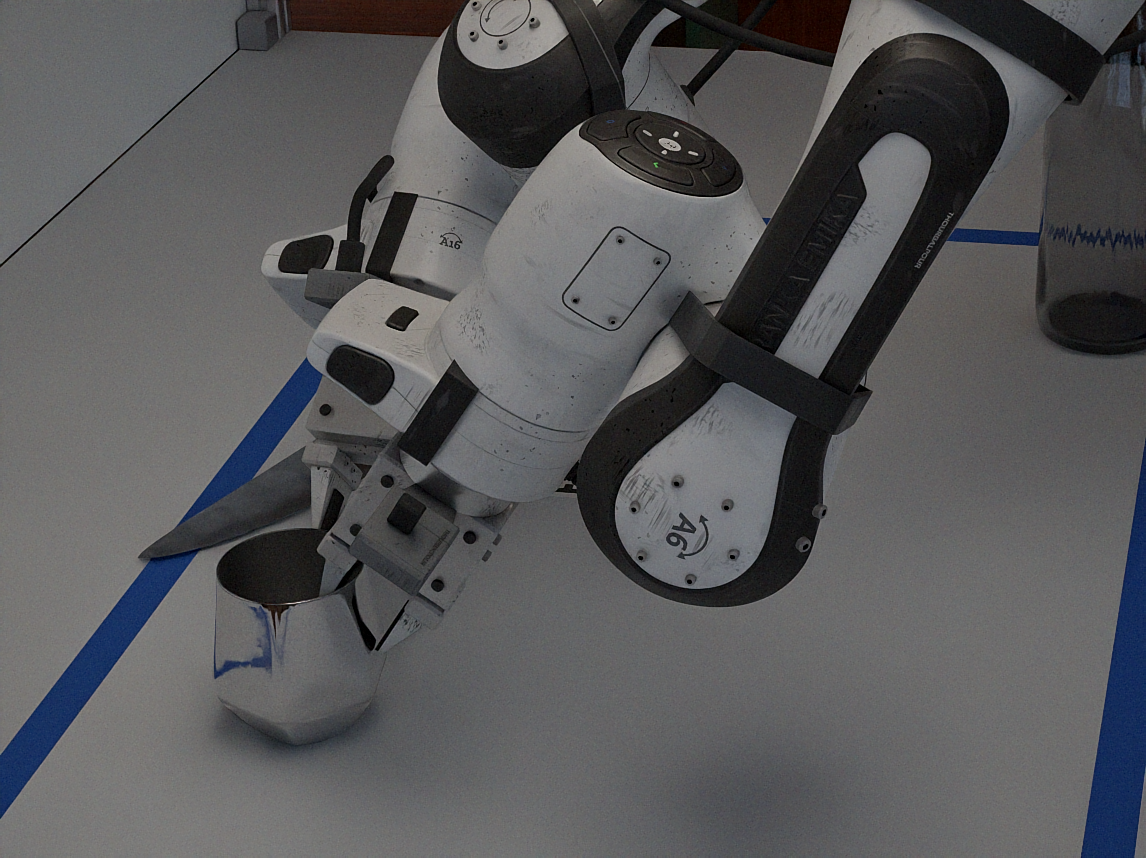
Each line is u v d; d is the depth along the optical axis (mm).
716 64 1332
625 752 1207
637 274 1038
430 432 1093
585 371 1071
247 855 1147
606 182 1025
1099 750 1193
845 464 1457
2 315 1691
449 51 1203
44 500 1456
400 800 1180
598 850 1140
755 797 1171
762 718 1229
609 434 993
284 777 1200
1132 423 1489
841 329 950
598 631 1306
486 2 1198
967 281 1679
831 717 1227
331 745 1223
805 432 966
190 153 1950
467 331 1083
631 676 1267
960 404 1519
